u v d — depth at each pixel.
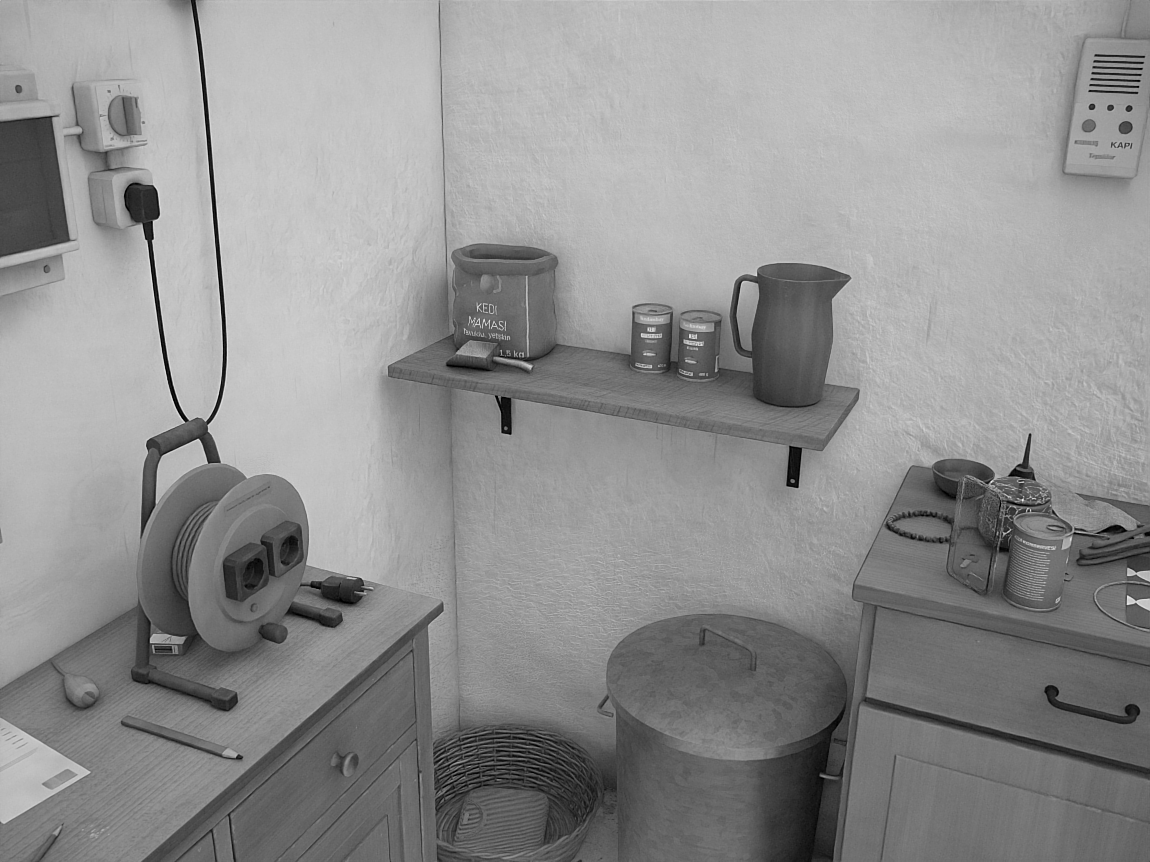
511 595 2.395
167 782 1.226
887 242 1.831
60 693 1.377
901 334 1.870
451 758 2.535
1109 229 1.688
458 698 2.558
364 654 1.466
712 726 1.791
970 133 1.727
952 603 1.491
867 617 1.580
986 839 1.586
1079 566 1.589
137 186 1.400
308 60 1.733
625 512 2.207
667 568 2.207
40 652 1.448
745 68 1.838
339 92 1.814
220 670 1.428
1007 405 1.834
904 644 1.549
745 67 1.837
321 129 1.788
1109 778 1.485
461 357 1.977
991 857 1.592
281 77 1.684
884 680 1.580
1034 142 1.694
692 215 1.956
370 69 1.878
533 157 2.049
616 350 2.102
